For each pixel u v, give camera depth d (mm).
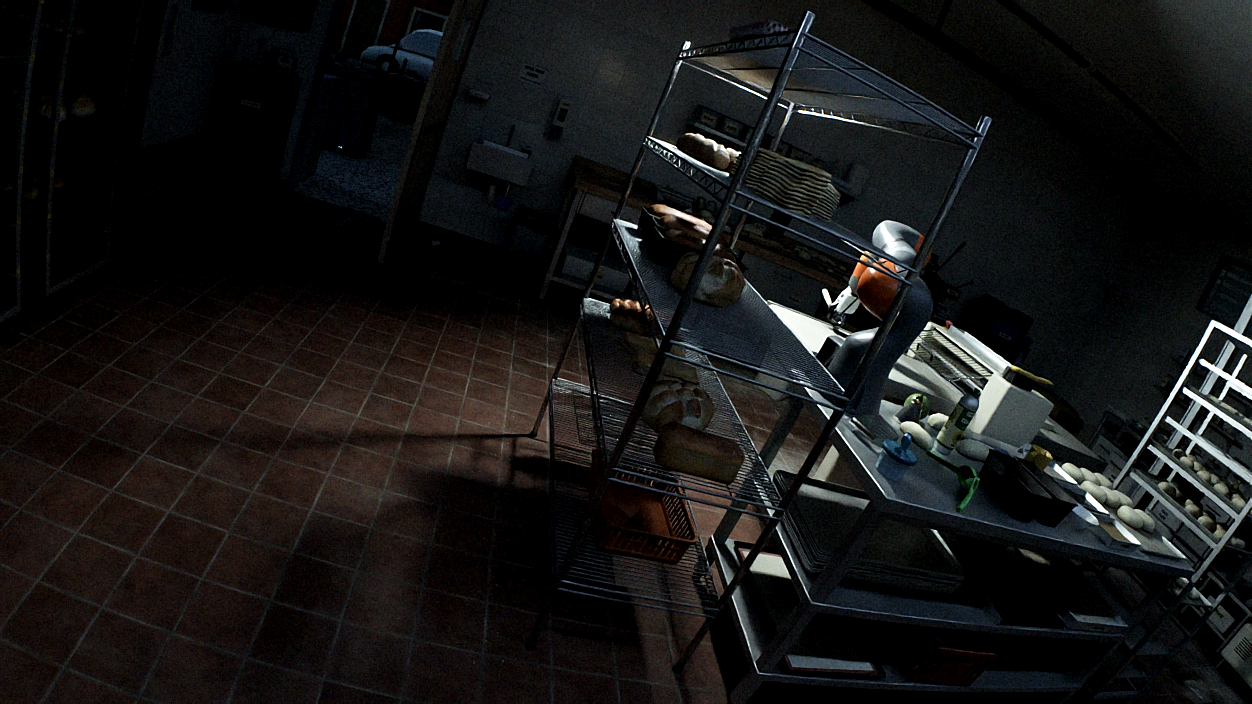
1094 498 2000
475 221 4739
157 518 1527
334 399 2416
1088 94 3639
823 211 1578
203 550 1516
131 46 1962
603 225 4856
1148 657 2827
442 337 3289
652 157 4663
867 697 1964
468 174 4579
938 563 1822
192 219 3390
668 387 1749
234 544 1587
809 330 2496
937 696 2068
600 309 2456
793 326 2452
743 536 2650
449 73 3819
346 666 1413
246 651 1318
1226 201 3717
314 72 4106
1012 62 3940
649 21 4220
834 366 1855
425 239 4654
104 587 1257
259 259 3268
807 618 1574
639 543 1759
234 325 2580
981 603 1815
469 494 2236
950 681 1834
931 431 1975
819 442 1491
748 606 1917
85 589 1221
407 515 2008
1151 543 1844
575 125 4504
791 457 3575
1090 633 1870
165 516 1548
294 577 1587
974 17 3513
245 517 1692
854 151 4769
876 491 1408
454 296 3857
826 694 1923
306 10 3802
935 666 1786
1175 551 1851
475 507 2185
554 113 4451
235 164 4017
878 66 4479
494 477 2387
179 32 3077
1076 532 1643
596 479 1894
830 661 1784
